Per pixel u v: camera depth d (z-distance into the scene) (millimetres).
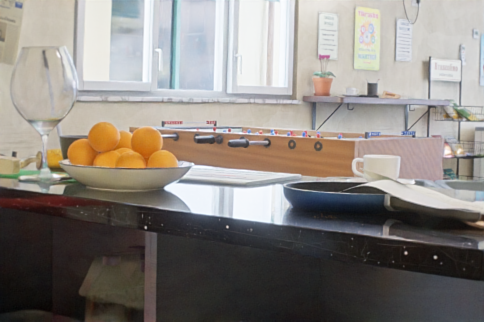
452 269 1098
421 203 1262
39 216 2190
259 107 6181
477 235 1185
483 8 8249
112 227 2091
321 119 6656
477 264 1078
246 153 4774
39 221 2191
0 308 2122
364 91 7007
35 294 2192
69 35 5047
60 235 2202
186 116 5714
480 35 8230
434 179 4900
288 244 1246
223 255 1562
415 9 7449
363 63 6959
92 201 1478
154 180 1597
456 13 7912
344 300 1719
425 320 1616
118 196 1521
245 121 6092
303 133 5121
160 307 1466
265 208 1418
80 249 2160
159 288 1462
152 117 5517
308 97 6449
